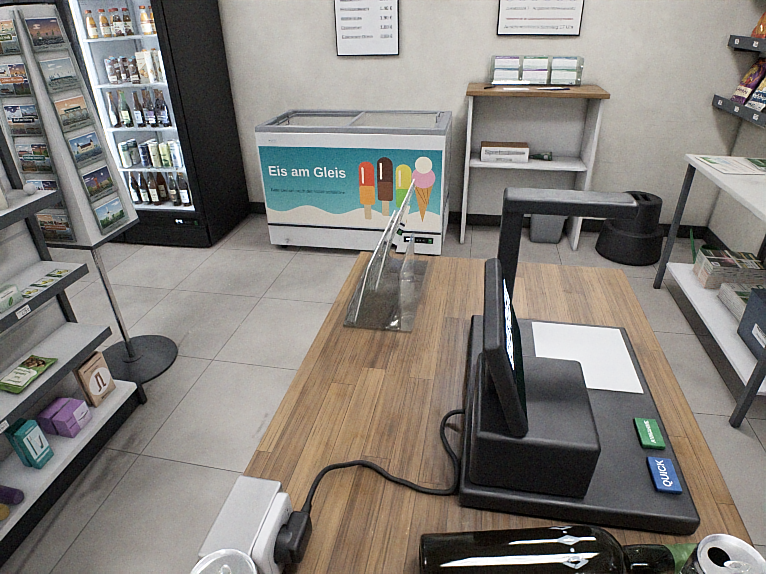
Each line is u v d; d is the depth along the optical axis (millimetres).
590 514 546
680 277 2562
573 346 803
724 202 3132
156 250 3436
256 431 1915
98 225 1841
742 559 363
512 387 488
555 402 568
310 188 3080
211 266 3191
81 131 1742
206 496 1652
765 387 1794
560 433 526
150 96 3573
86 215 1781
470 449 623
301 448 672
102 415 1822
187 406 2044
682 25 2776
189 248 3450
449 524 566
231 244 3491
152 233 3460
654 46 2864
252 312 2686
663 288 2809
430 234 3082
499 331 486
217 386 2153
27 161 1690
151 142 3291
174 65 2827
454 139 3404
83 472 1742
